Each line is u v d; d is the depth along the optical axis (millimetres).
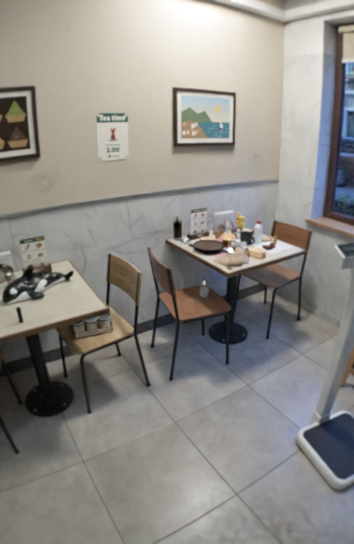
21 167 1768
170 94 2085
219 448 1627
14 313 1485
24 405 1886
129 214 2243
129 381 2127
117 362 2306
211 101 2245
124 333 1866
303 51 2281
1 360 1616
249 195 2765
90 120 1881
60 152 1858
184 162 2327
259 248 2252
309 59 2260
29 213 1877
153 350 2437
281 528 1188
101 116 1904
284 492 1356
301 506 1277
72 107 1797
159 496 1371
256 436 1688
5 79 1545
